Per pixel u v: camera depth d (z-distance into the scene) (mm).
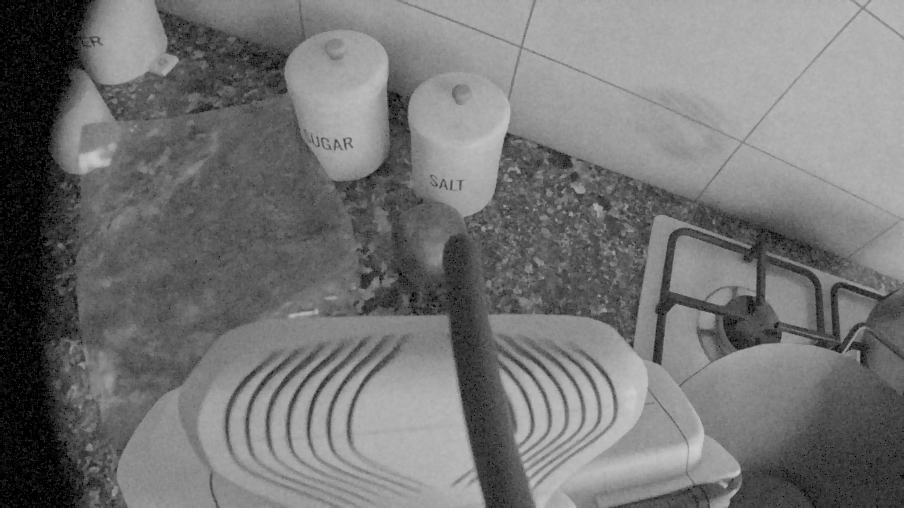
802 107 461
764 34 383
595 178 490
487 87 321
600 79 401
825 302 639
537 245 414
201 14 192
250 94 237
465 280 60
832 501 437
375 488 56
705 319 501
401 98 356
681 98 435
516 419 74
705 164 521
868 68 424
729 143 496
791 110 463
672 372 452
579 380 81
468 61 350
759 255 545
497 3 309
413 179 328
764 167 534
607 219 480
